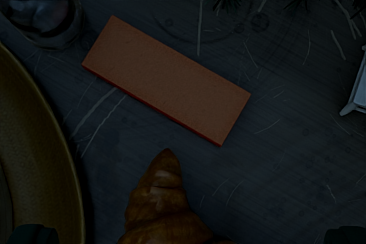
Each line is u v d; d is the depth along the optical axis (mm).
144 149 357
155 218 317
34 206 350
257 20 367
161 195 324
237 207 352
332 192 353
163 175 331
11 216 344
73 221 339
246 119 359
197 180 355
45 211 349
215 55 364
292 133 358
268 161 356
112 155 357
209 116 347
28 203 350
